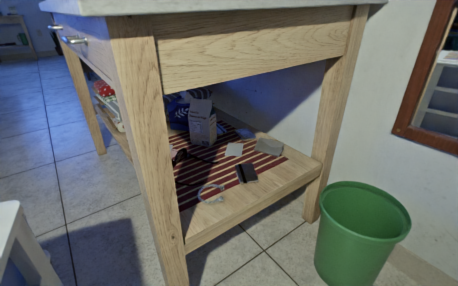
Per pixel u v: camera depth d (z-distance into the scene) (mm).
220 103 1426
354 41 651
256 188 724
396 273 796
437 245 697
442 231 676
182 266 603
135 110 380
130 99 369
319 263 776
